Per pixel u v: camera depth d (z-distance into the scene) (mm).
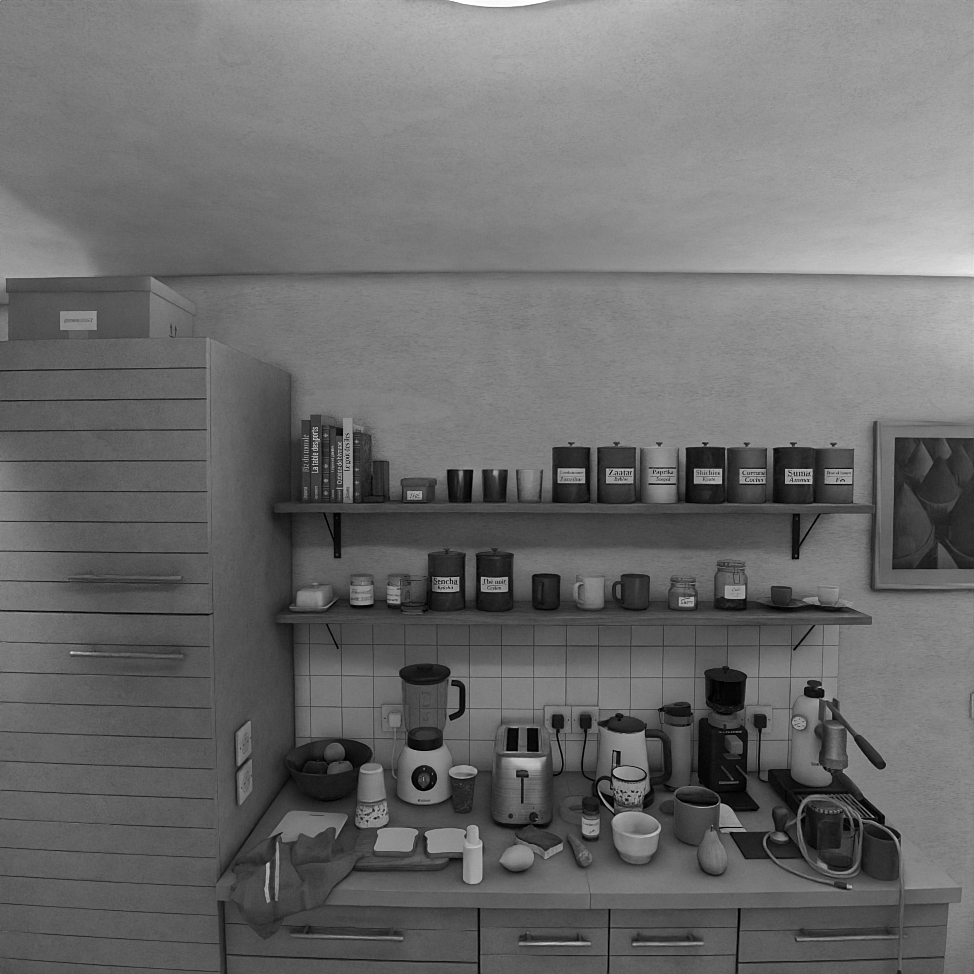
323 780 1816
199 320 2069
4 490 1485
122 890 1507
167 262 1923
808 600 1972
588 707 2062
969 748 2059
